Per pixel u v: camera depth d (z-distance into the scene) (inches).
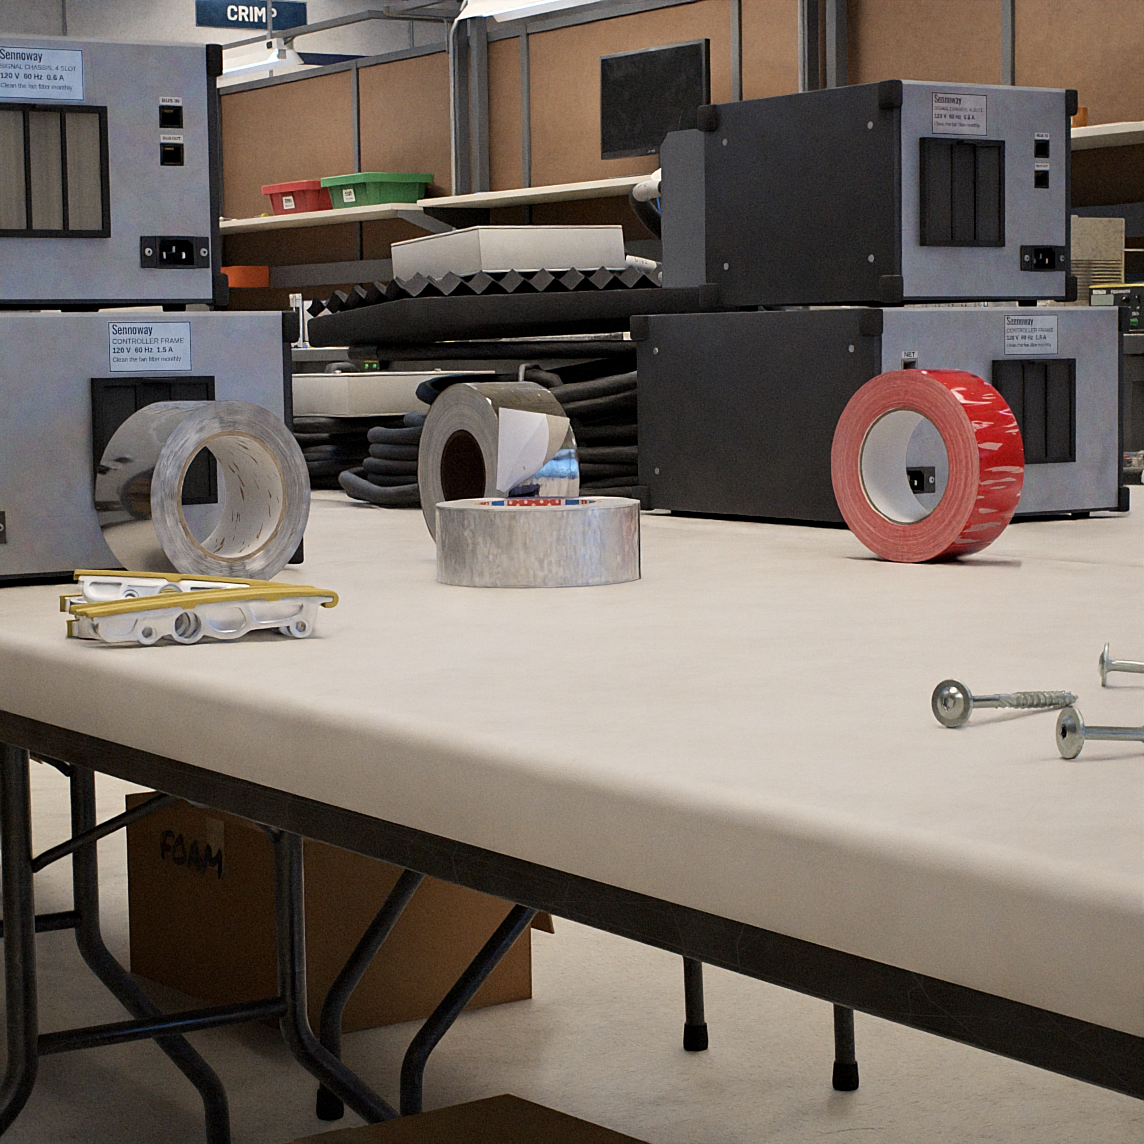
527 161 332.03
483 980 115.08
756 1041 135.69
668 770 37.54
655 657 51.21
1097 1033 31.84
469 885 44.11
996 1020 33.34
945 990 34.13
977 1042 33.66
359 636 55.78
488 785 40.47
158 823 148.98
